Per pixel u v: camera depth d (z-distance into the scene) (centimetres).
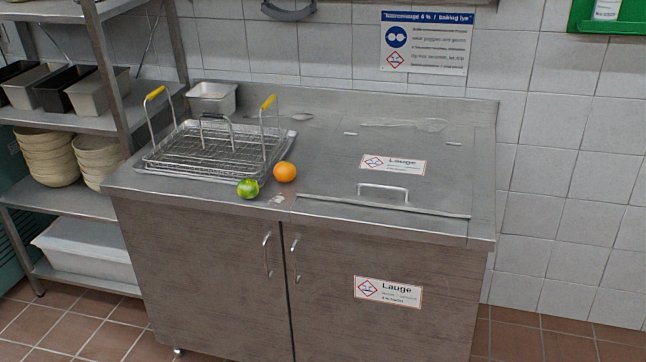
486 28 163.0
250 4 181.0
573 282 205.3
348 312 157.7
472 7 160.9
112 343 214.1
